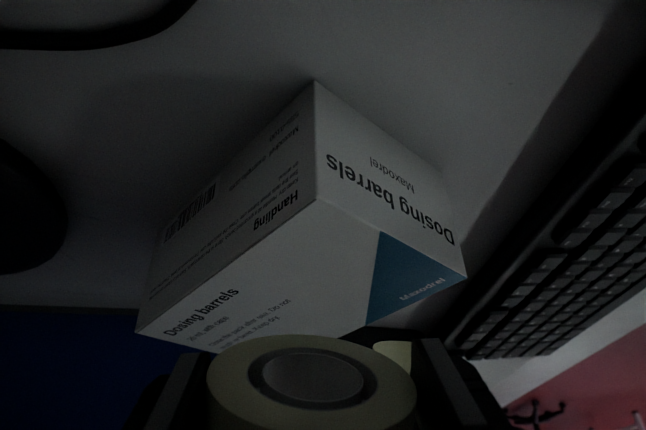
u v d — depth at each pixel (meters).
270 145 0.221
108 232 0.304
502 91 0.224
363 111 0.230
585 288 0.350
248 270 0.212
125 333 0.378
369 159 0.214
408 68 0.211
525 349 0.446
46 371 0.352
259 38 0.197
